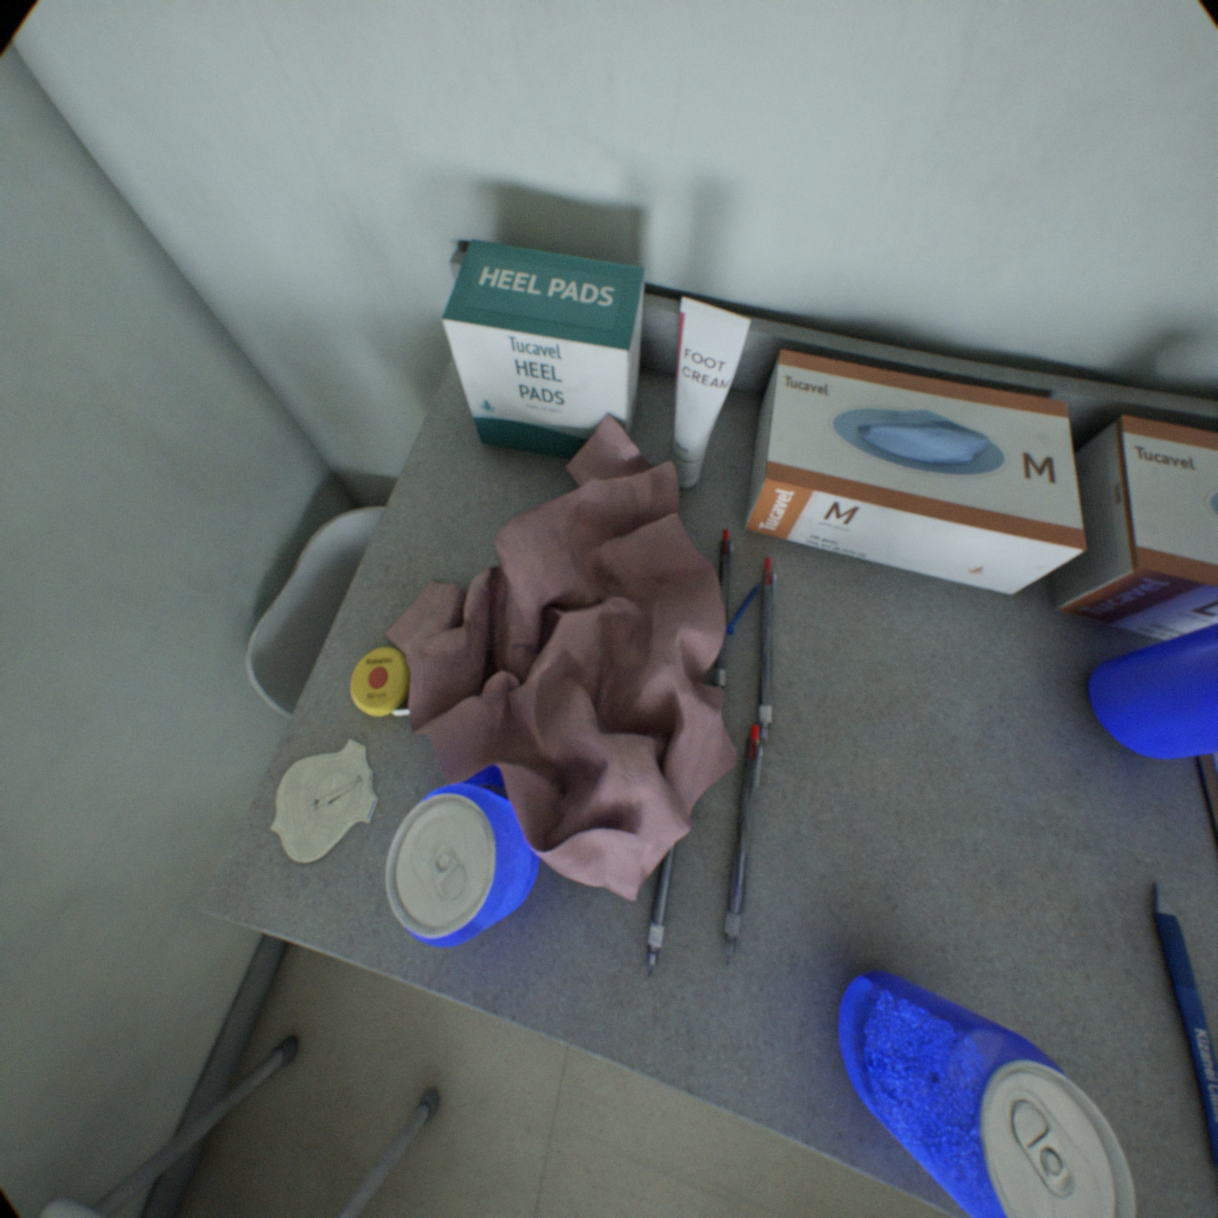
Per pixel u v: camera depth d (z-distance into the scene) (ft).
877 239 1.254
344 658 1.282
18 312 1.635
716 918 1.081
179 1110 2.996
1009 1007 1.035
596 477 1.328
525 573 1.094
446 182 1.436
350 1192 3.132
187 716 2.451
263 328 2.181
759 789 1.175
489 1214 3.094
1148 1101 0.991
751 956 1.057
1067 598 1.311
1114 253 1.174
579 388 1.252
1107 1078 1.002
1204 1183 0.949
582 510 1.303
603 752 0.974
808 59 1.039
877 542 1.314
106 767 2.152
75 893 2.154
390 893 0.735
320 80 1.332
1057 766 1.201
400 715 1.232
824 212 1.237
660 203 1.318
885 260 1.287
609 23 1.077
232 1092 2.847
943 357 1.391
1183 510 1.197
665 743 1.162
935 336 1.407
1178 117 0.987
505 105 1.245
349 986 3.482
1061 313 1.292
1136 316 1.263
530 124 1.260
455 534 1.413
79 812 2.094
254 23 1.280
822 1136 0.960
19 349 1.652
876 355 1.395
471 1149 3.191
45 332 1.703
